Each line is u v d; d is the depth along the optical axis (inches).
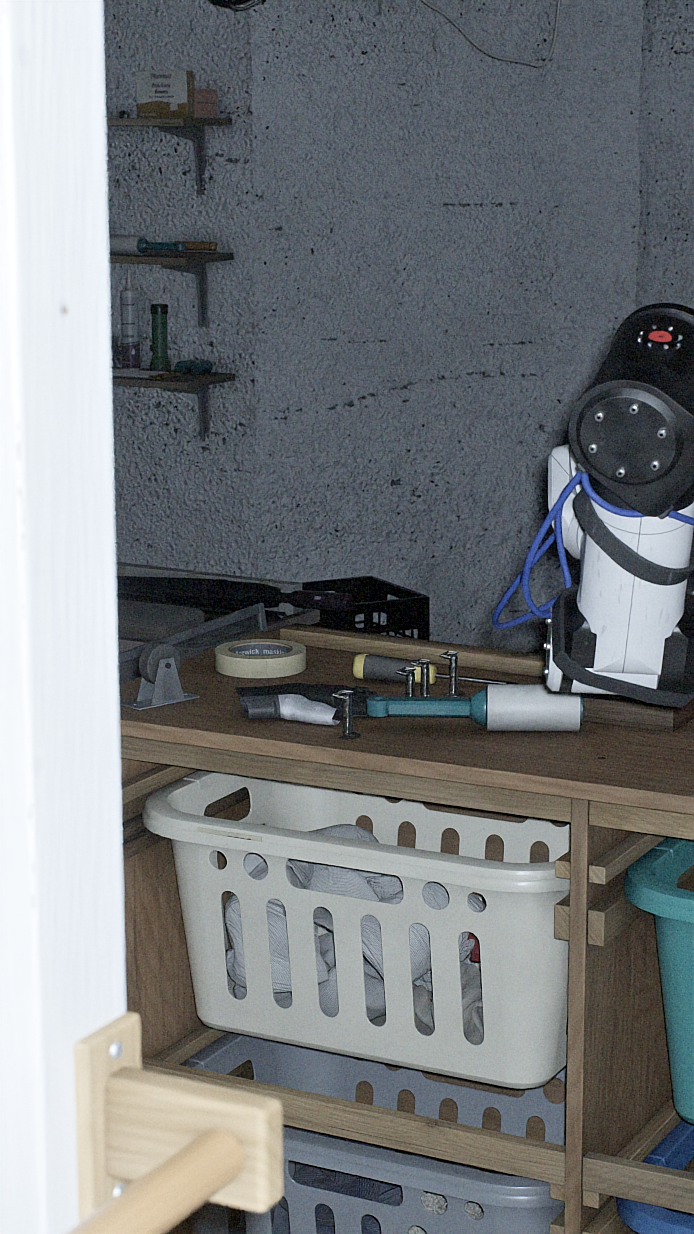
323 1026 109.79
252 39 245.12
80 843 37.51
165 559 261.77
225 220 250.26
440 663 117.18
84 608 36.98
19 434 35.09
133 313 254.84
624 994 104.27
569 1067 100.88
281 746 102.99
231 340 252.87
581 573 79.15
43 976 36.93
